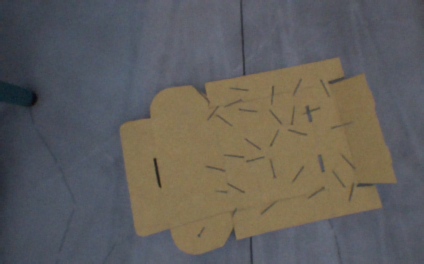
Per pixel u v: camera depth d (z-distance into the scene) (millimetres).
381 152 400
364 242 427
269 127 451
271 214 430
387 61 471
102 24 480
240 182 436
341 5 487
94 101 459
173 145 419
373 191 435
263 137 448
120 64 469
